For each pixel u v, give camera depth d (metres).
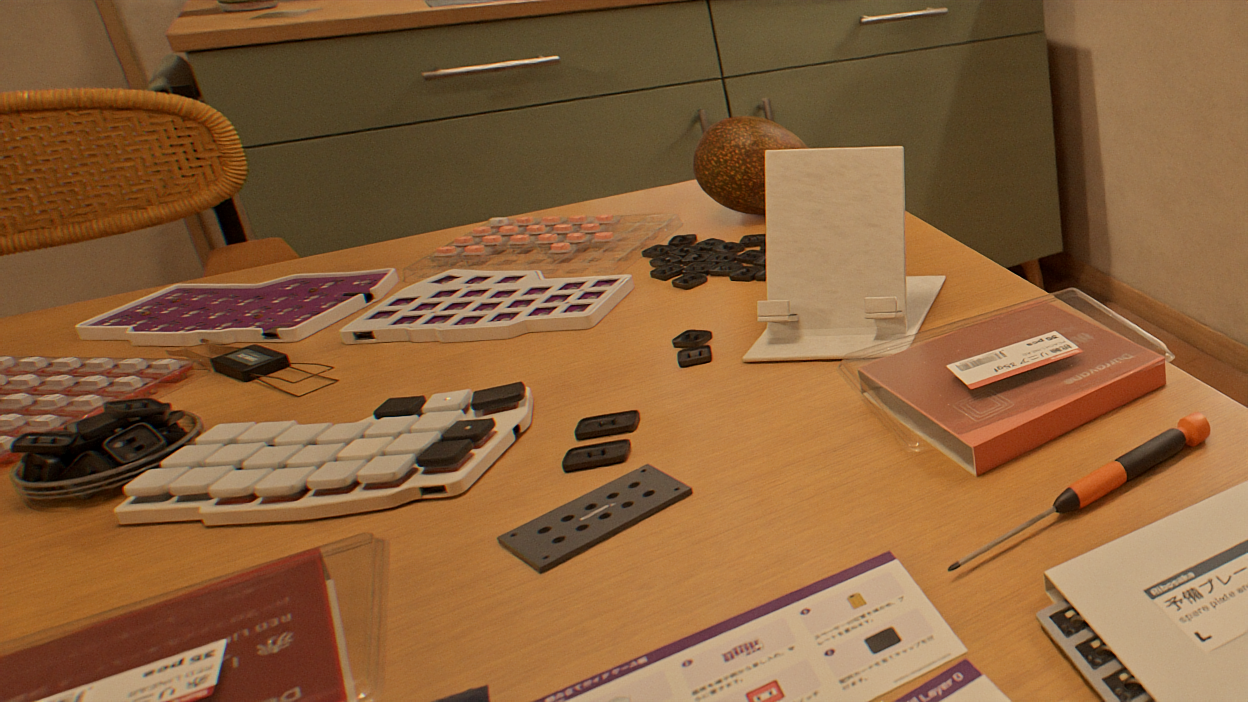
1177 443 0.475
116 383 0.543
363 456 0.464
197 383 0.564
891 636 0.373
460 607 0.393
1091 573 0.388
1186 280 2.136
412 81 1.490
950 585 0.399
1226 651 0.350
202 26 1.357
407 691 0.354
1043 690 0.349
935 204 2.082
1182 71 1.971
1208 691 0.334
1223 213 1.983
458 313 0.622
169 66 1.521
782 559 0.416
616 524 0.439
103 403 0.530
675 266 0.701
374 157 1.485
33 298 1.726
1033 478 0.465
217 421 0.525
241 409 0.536
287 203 1.437
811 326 0.595
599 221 0.773
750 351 0.578
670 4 1.678
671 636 0.376
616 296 0.650
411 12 1.460
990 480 0.465
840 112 1.906
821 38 1.848
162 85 1.389
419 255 0.737
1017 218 2.217
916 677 0.355
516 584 0.404
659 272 0.693
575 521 0.442
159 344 0.606
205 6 1.538
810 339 0.591
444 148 1.536
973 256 0.716
